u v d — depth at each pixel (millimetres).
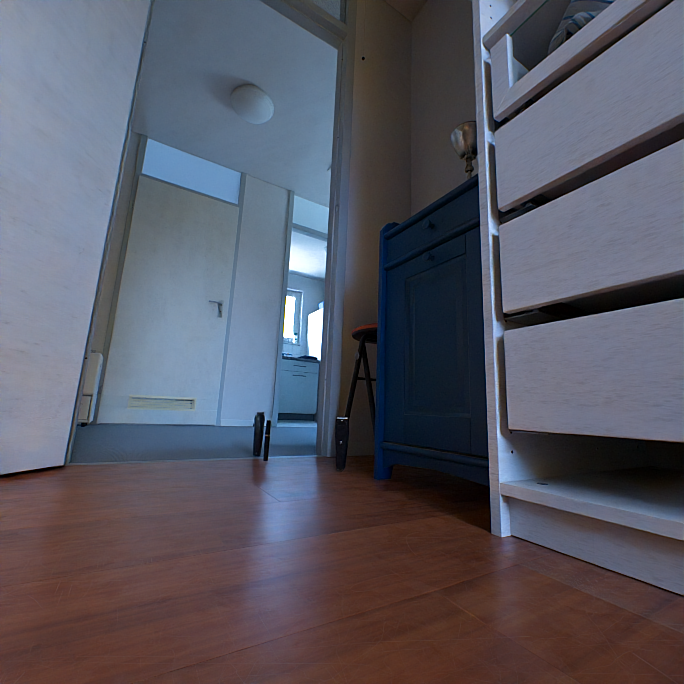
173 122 2850
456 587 375
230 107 2683
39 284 837
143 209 2893
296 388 5077
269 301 3380
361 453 1433
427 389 859
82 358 953
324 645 275
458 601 348
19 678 230
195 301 3001
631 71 471
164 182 3024
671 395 392
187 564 402
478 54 717
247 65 2345
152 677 236
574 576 414
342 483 878
